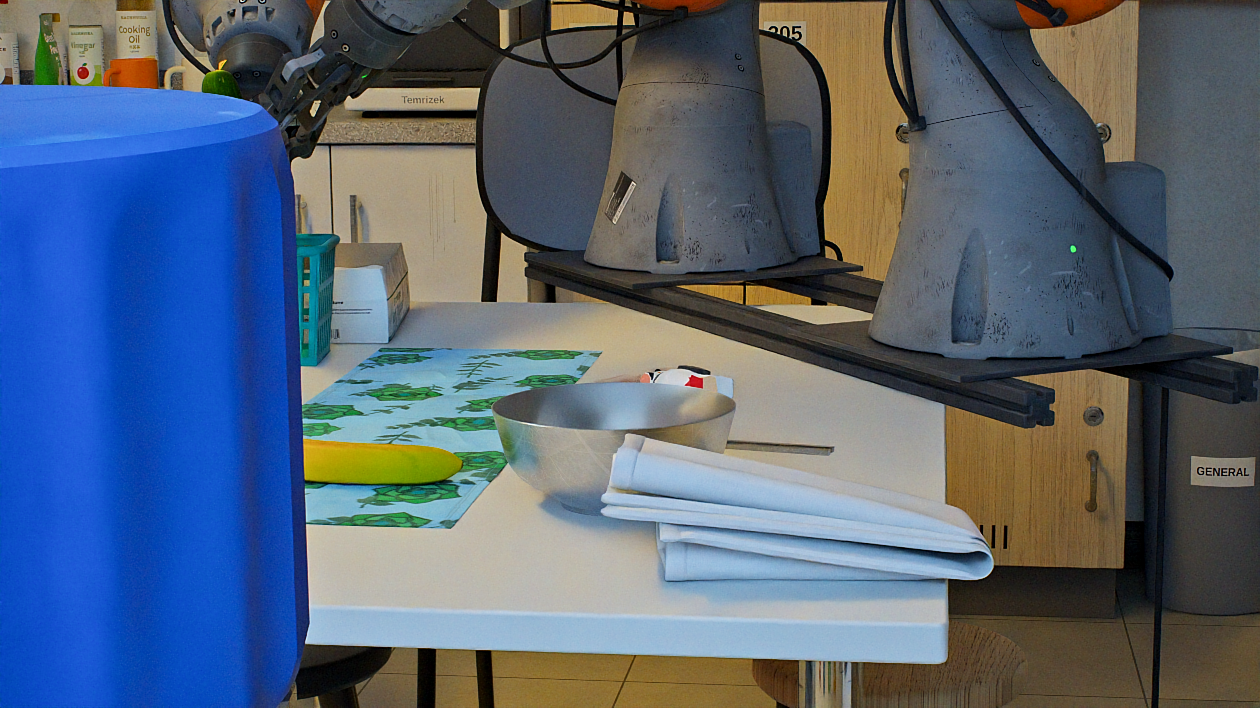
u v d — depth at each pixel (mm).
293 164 3712
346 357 2185
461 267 3703
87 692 55
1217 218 4051
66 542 54
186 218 58
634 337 2283
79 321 54
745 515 1374
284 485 64
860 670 1369
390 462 1626
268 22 2147
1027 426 1820
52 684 55
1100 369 2065
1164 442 2152
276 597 64
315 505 1587
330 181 3711
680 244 2488
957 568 1352
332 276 2198
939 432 1813
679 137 2478
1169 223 4064
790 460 1718
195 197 58
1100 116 3675
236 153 60
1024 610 3882
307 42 2187
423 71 3750
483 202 2872
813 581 1384
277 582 64
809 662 1364
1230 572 3853
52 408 54
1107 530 3790
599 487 1513
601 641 1323
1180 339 2019
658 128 2484
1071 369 1904
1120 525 3785
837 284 2473
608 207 2532
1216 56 4003
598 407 1655
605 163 2866
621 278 2441
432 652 2515
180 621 59
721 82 2494
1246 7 3982
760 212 2507
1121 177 2006
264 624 63
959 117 1952
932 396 1937
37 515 54
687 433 1510
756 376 2064
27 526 54
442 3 1857
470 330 2336
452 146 3671
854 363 2053
